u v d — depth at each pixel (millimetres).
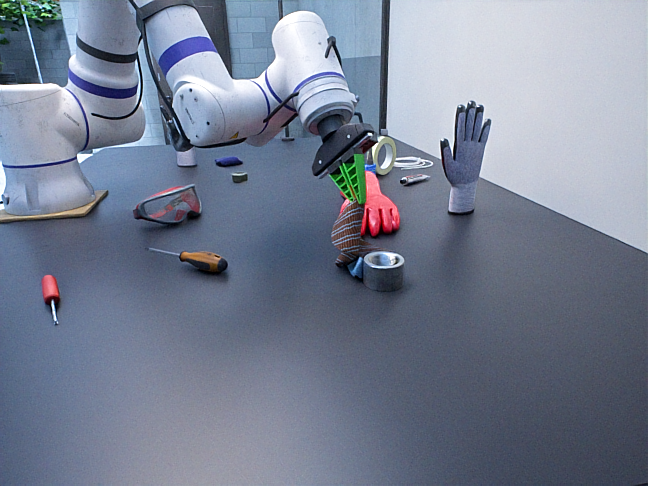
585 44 871
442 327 573
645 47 744
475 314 600
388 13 1928
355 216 702
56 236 915
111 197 1185
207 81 693
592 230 884
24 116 963
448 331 564
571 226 908
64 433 419
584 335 550
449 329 568
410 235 879
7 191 1025
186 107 695
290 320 596
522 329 565
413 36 1699
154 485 365
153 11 682
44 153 1005
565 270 720
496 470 371
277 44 762
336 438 407
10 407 453
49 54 9971
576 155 921
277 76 763
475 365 500
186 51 689
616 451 387
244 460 386
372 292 664
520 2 1054
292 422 426
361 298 648
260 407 445
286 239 873
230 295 664
